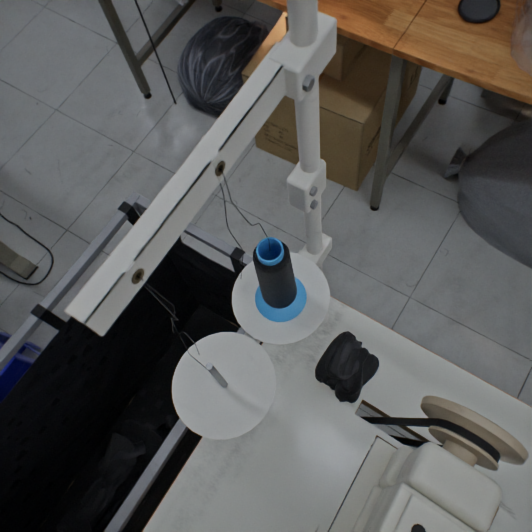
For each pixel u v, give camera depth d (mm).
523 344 1680
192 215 374
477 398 899
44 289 1915
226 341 673
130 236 346
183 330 1675
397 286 1792
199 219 1970
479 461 680
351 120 1623
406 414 899
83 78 2290
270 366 652
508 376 1647
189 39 2323
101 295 331
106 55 2329
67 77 2299
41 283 1926
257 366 658
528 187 1588
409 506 598
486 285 1765
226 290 1326
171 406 1585
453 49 1192
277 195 1979
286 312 671
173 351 1651
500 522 829
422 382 917
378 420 904
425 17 1236
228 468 893
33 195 2079
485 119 2018
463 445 661
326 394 924
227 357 667
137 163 2096
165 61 2288
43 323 1863
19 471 1269
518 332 1696
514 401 893
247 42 2016
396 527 593
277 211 1952
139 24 2382
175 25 2361
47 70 2322
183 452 1097
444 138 2004
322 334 966
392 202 1920
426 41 1209
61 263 1950
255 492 874
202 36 2044
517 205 1618
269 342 664
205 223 1961
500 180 1652
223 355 669
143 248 342
